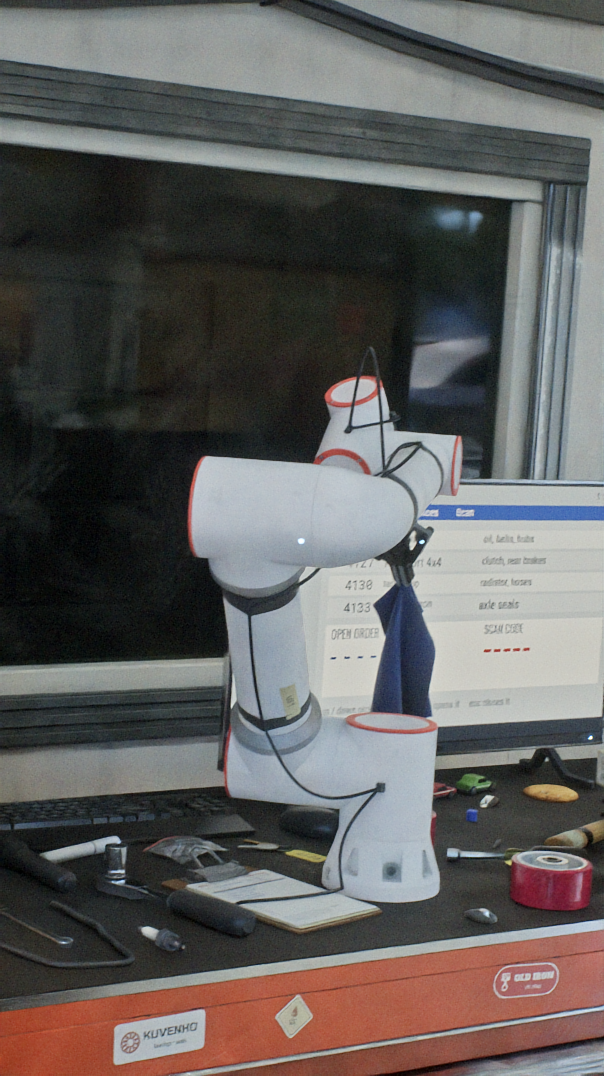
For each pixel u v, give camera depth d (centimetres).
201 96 323.1
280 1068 231.0
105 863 247.7
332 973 229.1
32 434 675.4
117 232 718.1
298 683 245.8
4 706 317.9
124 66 317.5
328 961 228.5
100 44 314.9
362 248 708.3
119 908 241.2
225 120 326.0
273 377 758.9
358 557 226.7
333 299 724.0
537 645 321.9
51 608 722.5
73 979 214.6
